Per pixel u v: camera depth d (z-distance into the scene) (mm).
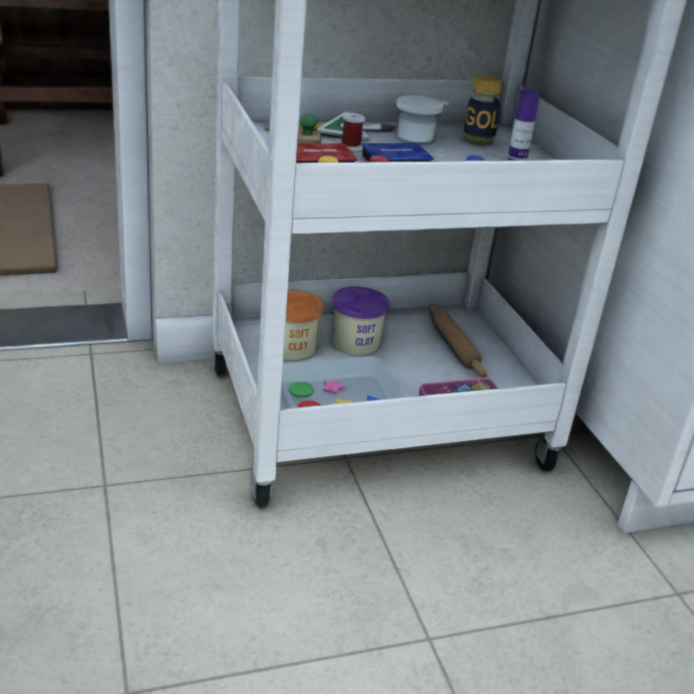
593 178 1038
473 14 1304
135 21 1231
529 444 1344
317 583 1063
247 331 1354
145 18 1232
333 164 935
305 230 964
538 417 1213
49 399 1327
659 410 1097
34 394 1334
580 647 1017
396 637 1004
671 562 1152
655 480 1114
